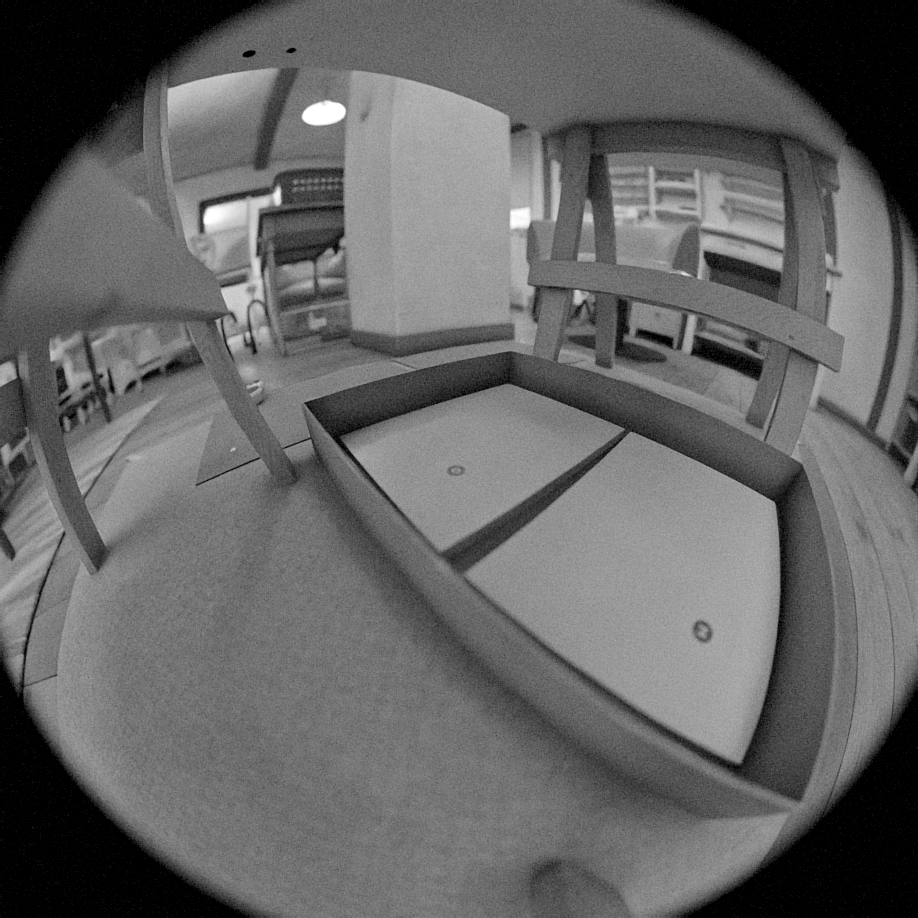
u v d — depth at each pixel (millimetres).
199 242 1135
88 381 1165
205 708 102
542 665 104
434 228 770
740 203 832
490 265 978
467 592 134
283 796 68
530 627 175
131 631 121
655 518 256
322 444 312
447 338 1008
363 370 789
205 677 124
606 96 194
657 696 117
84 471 351
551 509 276
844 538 179
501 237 939
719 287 292
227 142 917
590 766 99
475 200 789
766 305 238
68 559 136
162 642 131
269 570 227
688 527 241
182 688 106
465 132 592
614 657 148
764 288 1056
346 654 171
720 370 1134
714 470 324
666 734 99
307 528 278
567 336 1400
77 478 319
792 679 70
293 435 455
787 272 257
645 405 415
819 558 115
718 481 302
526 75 182
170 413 675
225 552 237
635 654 147
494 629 127
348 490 277
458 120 546
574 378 504
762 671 99
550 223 1031
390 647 180
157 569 195
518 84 215
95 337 872
